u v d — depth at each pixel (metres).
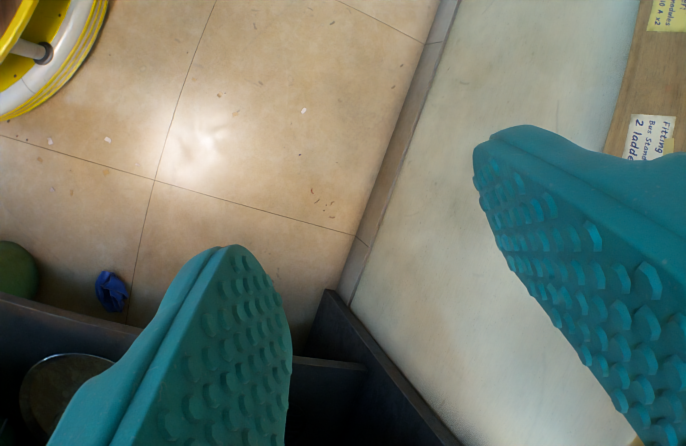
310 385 0.849
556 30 0.698
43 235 0.851
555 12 0.707
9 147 0.760
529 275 0.059
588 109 0.604
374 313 1.033
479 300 0.729
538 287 0.054
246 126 1.007
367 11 1.044
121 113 0.869
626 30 0.551
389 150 1.163
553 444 0.504
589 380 0.491
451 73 0.995
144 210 0.954
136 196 0.937
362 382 0.903
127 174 0.913
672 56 0.454
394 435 0.753
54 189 0.839
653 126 0.473
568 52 0.663
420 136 1.054
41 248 0.855
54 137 0.809
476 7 0.961
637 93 0.503
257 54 0.966
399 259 0.998
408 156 1.083
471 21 0.967
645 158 0.478
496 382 0.638
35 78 0.610
